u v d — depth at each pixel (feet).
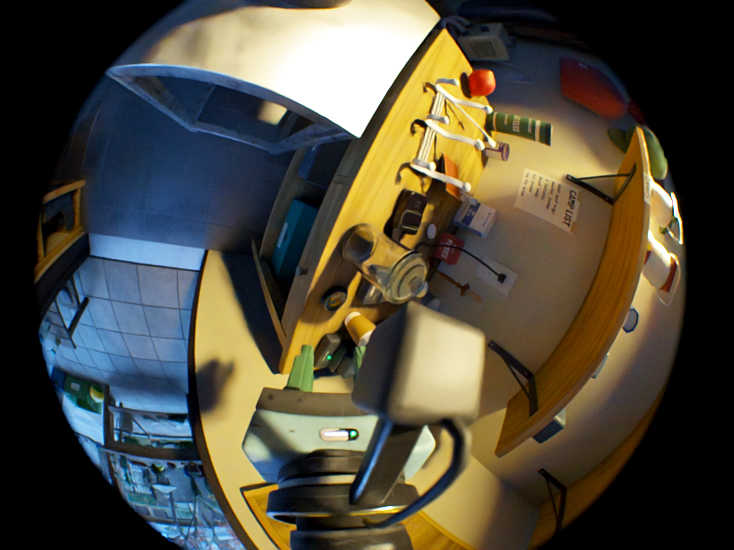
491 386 1.298
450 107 0.887
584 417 0.434
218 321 1.640
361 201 0.965
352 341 1.461
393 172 0.972
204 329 1.439
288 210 2.493
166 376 2.921
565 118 0.635
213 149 1.929
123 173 0.934
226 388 1.086
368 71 0.602
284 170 2.873
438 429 1.499
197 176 1.993
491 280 1.465
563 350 0.752
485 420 1.227
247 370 1.359
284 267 2.402
